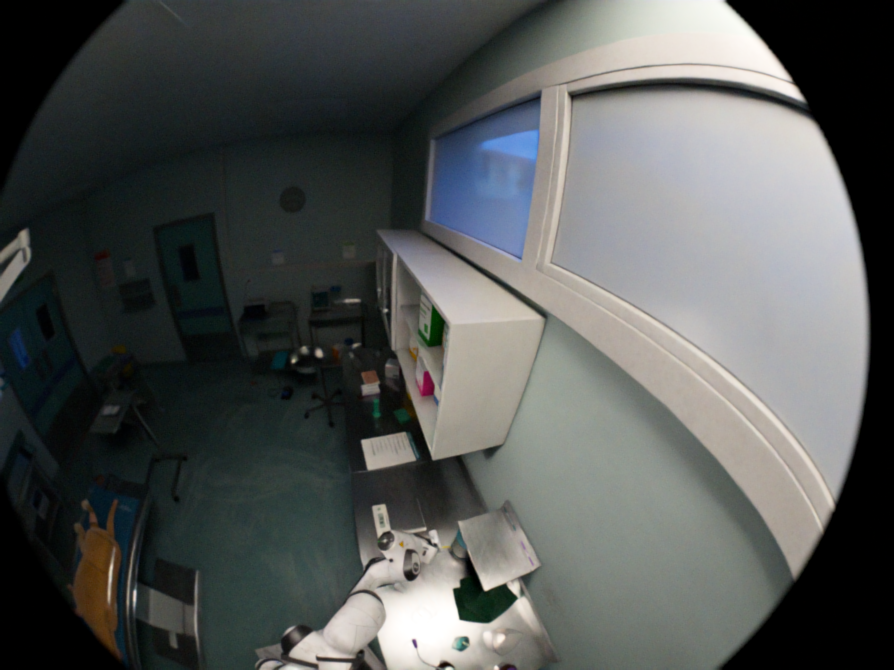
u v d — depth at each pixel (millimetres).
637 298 402
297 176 2489
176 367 3017
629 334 408
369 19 518
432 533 794
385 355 2241
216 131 1516
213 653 461
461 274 958
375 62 896
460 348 648
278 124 1805
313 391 3040
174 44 254
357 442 1448
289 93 1156
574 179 502
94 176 945
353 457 1354
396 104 1584
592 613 380
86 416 1599
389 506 1091
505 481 924
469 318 639
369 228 3020
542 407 721
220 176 2161
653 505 336
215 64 542
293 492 1893
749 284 183
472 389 732
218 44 407
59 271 1126
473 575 826
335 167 2562
